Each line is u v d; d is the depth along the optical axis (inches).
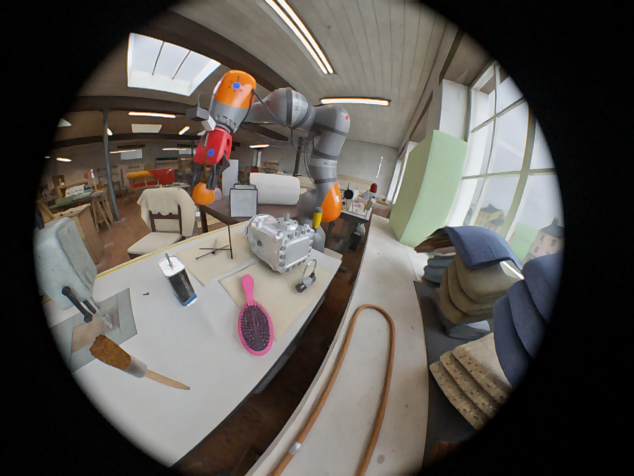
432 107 29.66
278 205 56.60
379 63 32.93
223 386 5.23
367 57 31.64
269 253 16.34
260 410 15.92
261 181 47.69
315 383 4.78
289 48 34.02
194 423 2.53
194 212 43.42
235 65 37.97
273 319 10.87
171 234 39.64
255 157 299.49
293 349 26.28
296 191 53.58
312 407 3.64
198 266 14.71
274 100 12.47
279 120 14.65
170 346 6.13
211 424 2.86
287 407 17.42
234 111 10.39
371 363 5.67
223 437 8.64
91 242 26.27
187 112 7.24
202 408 3.52
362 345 6.80
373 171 181.69
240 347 8.05
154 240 33.76
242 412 14.64
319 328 38.28
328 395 4.06
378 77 43.60
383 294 11.20
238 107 10.43
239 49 30.95
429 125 35.04
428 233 21.13
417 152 22.97
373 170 181.16
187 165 275.99
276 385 21.88
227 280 13.91
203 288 12.10
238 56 33.60
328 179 22.25
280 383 22.47
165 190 36.05
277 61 44.42
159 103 58.50
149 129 120.88
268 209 48.89
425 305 9.69
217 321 9.45
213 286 12.70
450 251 11.30
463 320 4.63
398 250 21.06
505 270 8.19
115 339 3.93
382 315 9.01
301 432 2.48
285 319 11.07
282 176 52.58
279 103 12.54
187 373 5.07
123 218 75.01
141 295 8.47
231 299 11.86
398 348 6.36
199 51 22.07
